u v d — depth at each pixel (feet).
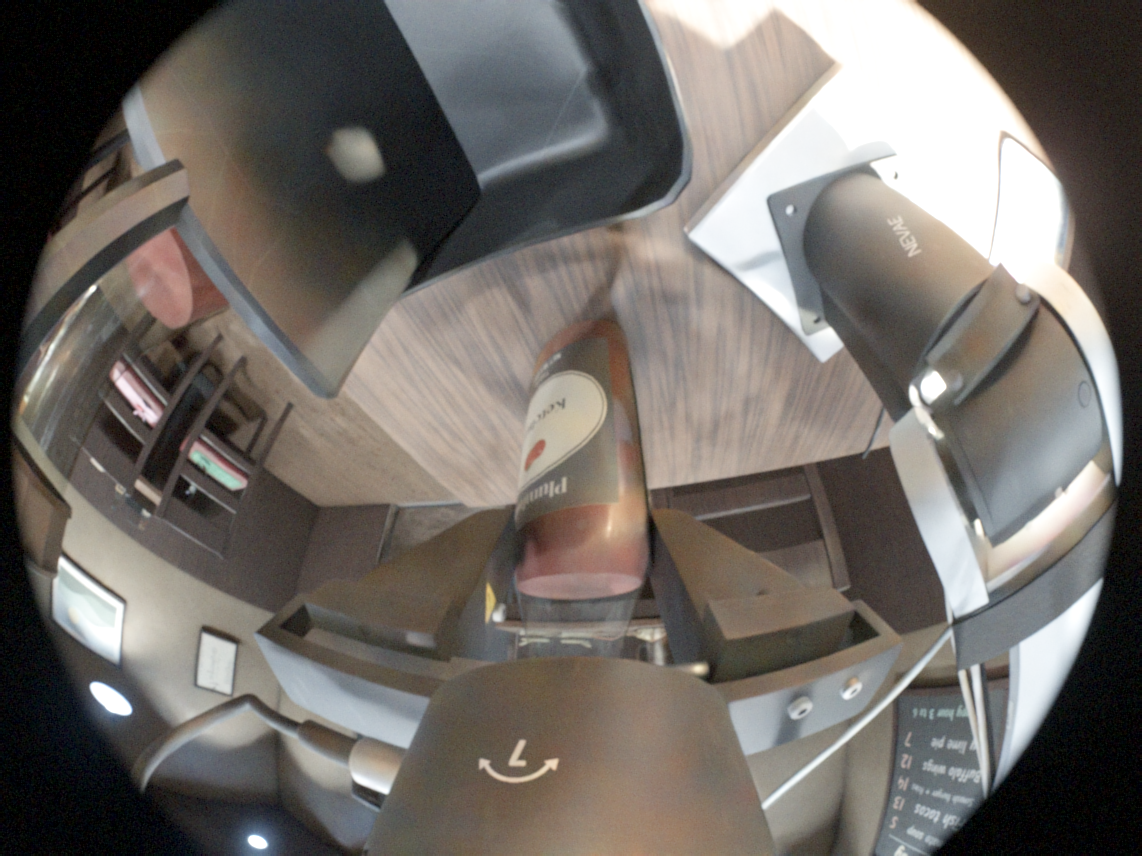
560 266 0.528
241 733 3.142
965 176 0.170
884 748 1.461
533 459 0.485
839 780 1.908
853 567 3.295
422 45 0.209
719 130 0.319
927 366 0.214
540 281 0.552
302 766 3.571
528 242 0.238
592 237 0.484
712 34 0.193
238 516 3.281
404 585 0.263
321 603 0.188
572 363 0.535
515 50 0.236
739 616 0.190
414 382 0.755
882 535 2.666
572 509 0.392
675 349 0.661
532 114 0.317
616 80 0.228
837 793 1.756
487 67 0.254
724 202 0.377
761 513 4.957
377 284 0.205
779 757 2.640
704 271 0.516
